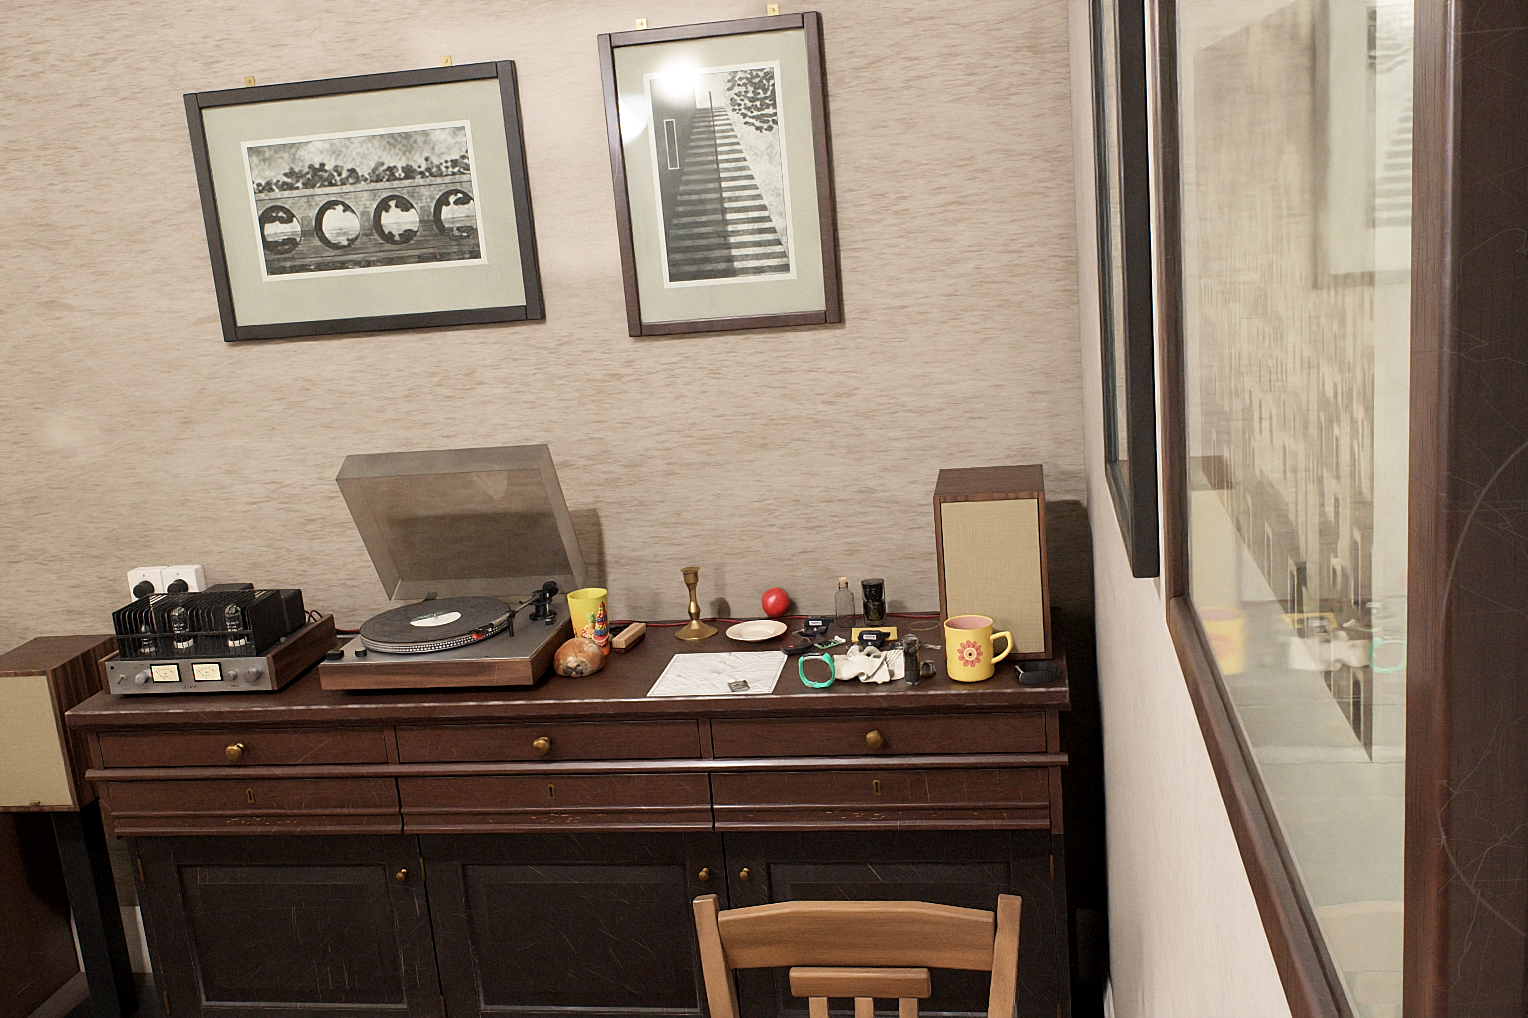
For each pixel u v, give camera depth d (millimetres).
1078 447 2976
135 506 3354
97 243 3218
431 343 3147
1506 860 329
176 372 3259
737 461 3098
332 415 3223
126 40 3100
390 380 3182
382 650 2874
